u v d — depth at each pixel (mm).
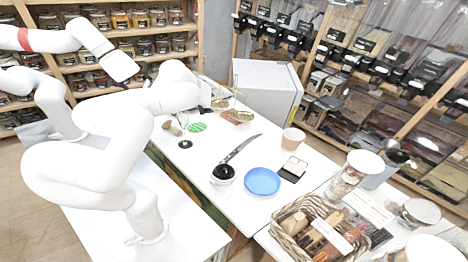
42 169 413
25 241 1498
